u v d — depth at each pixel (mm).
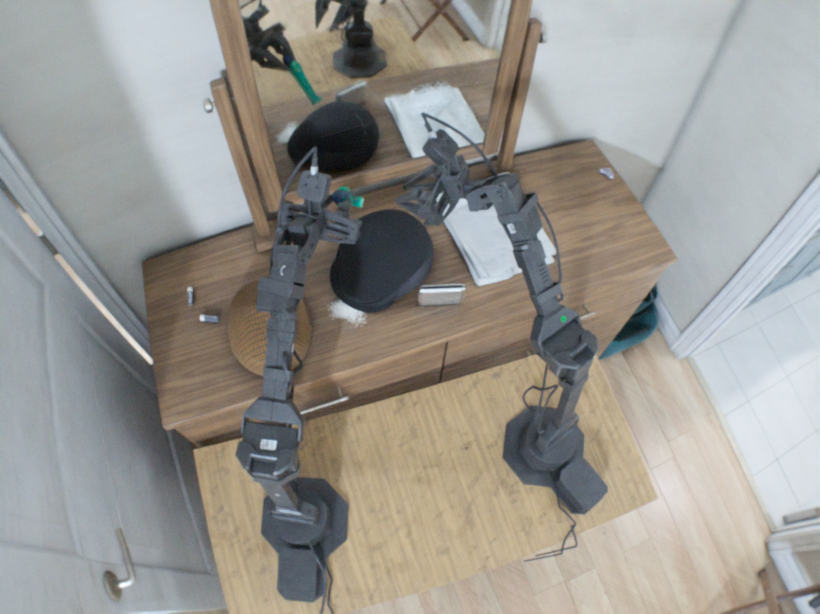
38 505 734
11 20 689
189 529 1492
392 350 1206
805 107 1150
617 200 1436
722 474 1873
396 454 1249
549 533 1152
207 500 1181
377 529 1160
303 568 1063
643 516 1808
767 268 1488
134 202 1172
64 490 858
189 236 1349
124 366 1511
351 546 1140
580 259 1333
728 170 1538
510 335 1382
